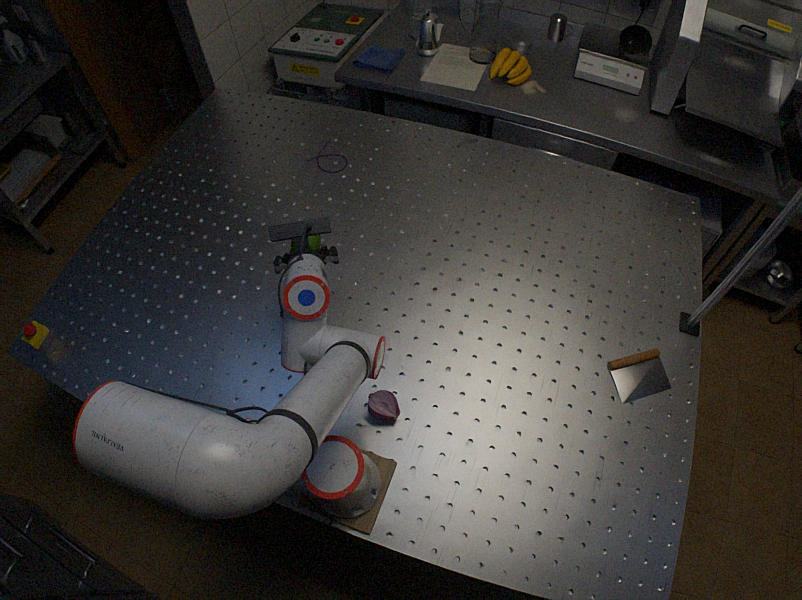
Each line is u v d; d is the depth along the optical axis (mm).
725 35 1361
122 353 1176
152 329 1214
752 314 2126
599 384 1119
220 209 1438
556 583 882
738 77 1353
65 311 1247
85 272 1321
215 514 432
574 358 1158
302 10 2222
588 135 1527
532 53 1787
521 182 1477
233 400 1111
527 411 1089
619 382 1113
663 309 1227
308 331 813
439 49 1796
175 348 1184
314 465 814
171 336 1203
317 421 561
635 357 1128
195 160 1566
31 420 1869
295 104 1713
